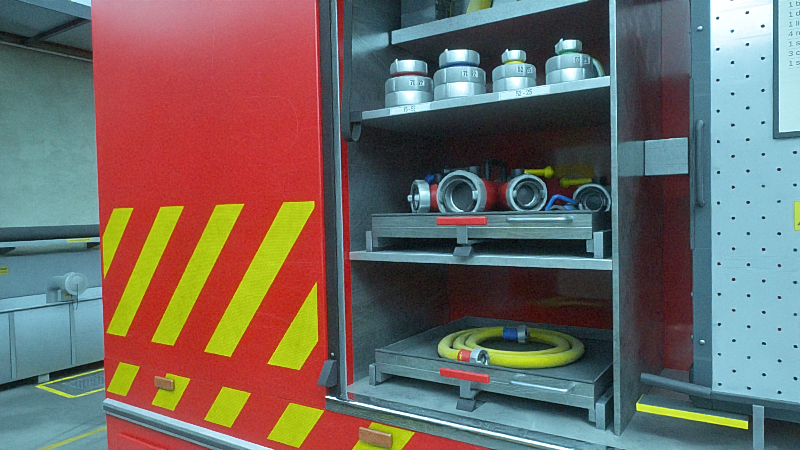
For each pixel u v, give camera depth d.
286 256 1.408
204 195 1.579
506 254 1.242
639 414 1.183
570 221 1.112
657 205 1.426
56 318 4.454
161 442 1.740
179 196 1.643
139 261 1.769
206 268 1.585
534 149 1.690
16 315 4.219
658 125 1.442
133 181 1.772
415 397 1.322
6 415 3.675
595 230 1.125
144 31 1.709
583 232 1.111
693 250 1.005
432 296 1.786
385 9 1.573
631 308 1.158
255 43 1.442
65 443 3.199
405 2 1.580
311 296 1.366
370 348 1.510
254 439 1.501
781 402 0.920
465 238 1.216
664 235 1.500
